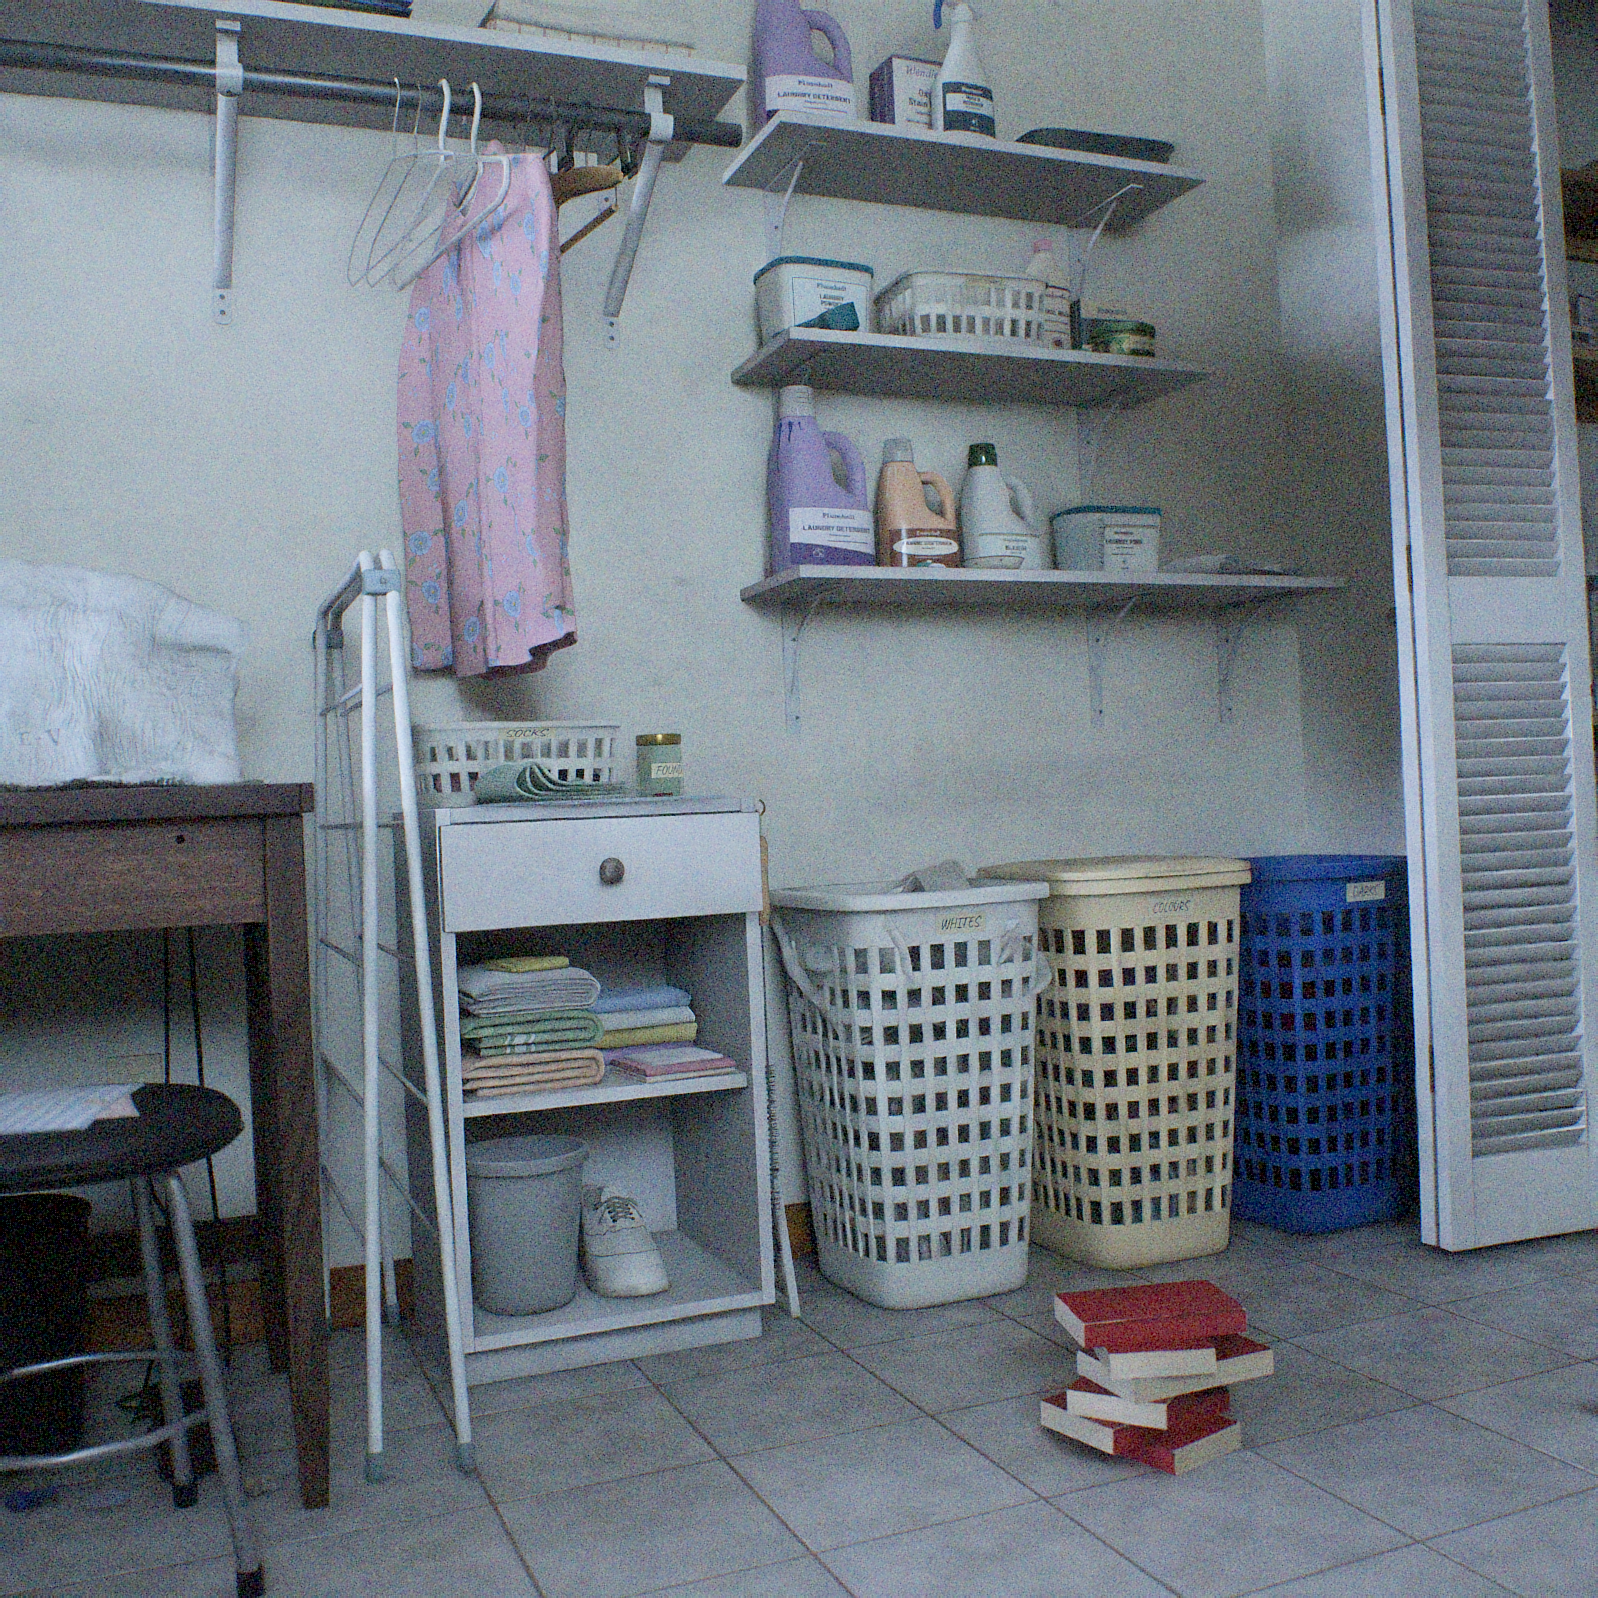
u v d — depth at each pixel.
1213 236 2.834
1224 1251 2.404
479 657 2.127
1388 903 2.494
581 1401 1.901
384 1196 2.210
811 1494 1.614
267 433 2.208
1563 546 2.361
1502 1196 2.309
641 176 2.201
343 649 2.242
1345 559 2.760
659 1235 2.351
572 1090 1.997
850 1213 2.246
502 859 1.918
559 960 2.047
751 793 2.472
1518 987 2.328
